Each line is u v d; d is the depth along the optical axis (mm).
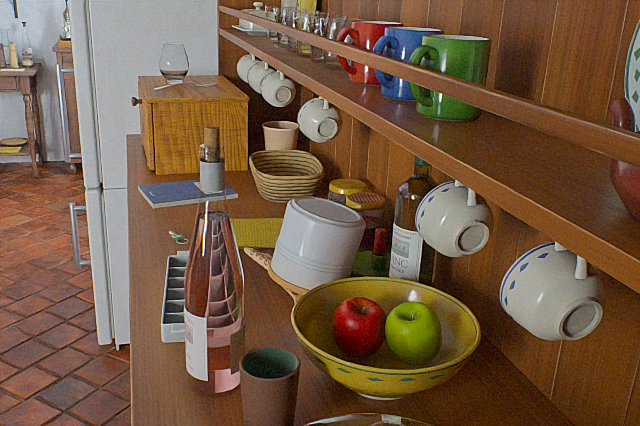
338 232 1020
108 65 2136
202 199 1521
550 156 612
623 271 392
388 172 1333
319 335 887
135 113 2213
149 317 1001
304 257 1034
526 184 520
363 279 952
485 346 960
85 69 2120
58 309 2807
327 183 1710
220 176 741
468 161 582
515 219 892
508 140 670
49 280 3067
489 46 737
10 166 4816
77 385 2297
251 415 730
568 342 796
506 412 812
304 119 1276
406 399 829
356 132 1505
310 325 884
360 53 814
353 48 841
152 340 938
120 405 2200
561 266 567
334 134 1279
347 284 944
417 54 722
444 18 1057
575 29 750
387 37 841
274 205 1525
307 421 779
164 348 919
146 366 875
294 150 1740
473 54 724
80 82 2129
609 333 725
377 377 733
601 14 708
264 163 1721
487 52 736
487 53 737
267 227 1360
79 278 3100
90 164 2228
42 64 4752
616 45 689
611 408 729
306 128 1276
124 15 2097
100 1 2063
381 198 1306
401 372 724
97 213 2293
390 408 810
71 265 3233
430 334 819
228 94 1741
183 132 1701
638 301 679
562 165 582
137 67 2164
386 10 1290
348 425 775
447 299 908
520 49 858
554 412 816
